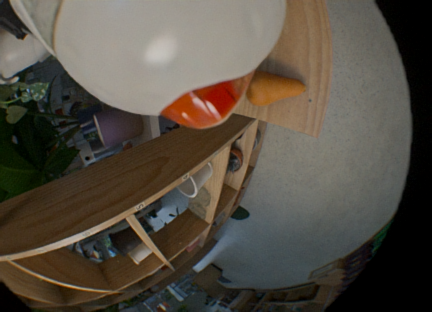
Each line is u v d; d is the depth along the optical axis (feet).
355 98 0.908
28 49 0.242
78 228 0.445
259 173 3.378
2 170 0.542
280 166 2.803
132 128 2.167
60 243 0.331
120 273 1.116
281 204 2.898
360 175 0.830
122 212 0.598
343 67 0.972
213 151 1.111
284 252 2.738
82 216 0.523
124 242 0.981
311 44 0.400
